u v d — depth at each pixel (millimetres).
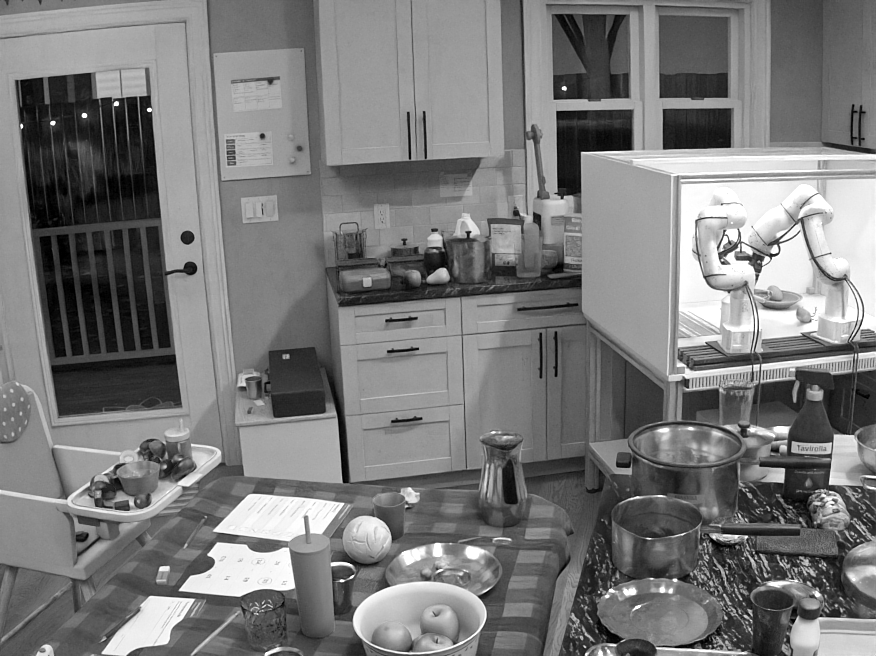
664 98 4479
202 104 3936
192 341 4208
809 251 3033
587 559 1637
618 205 3290
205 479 4231
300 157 4093
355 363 3764
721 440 1837
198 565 1963
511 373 3928
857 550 1552
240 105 3977
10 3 3650
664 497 1666
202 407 4296
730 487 1716
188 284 4138
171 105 3921
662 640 1376
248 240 4146
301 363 4054
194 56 3876
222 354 4238
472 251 3777
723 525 1549
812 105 4563
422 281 3887
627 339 3319
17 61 3723
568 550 2071
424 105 3834
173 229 4061
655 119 4432
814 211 3022
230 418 4323
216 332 4207
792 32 4439
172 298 4131
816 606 1152
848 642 1311
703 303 3881
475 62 3840
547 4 4211
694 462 1890
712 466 1668
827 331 3126
